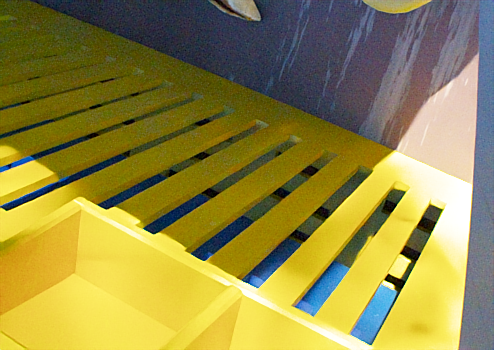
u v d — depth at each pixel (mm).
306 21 365
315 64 370
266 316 188
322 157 377
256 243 256
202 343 178
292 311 185
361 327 252
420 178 343
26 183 253
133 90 355
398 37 346
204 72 397
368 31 352
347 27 356
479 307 72
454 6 328
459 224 310
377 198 312
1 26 388
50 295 204
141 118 422
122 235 201
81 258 212
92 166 303
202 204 271
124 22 415
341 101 371
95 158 283
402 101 356
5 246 184
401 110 358
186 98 365
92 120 311
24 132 286
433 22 335
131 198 262
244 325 192
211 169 298
